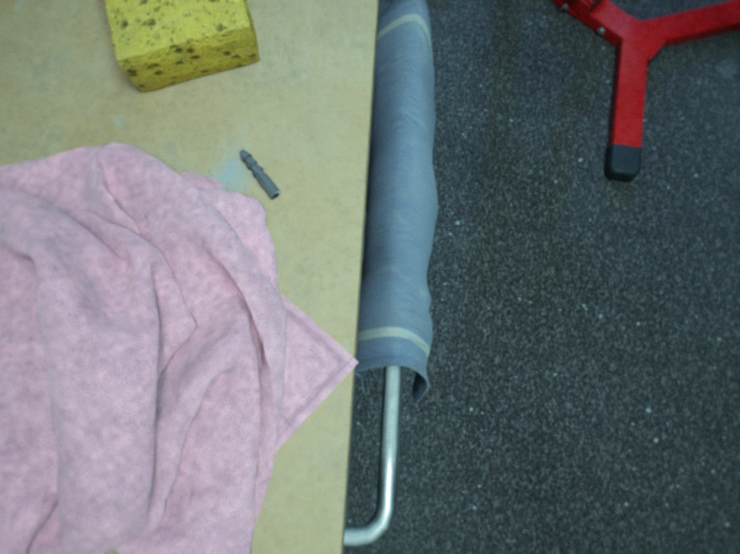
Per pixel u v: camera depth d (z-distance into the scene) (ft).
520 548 3.827
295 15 1.475
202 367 1.159
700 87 4.622
